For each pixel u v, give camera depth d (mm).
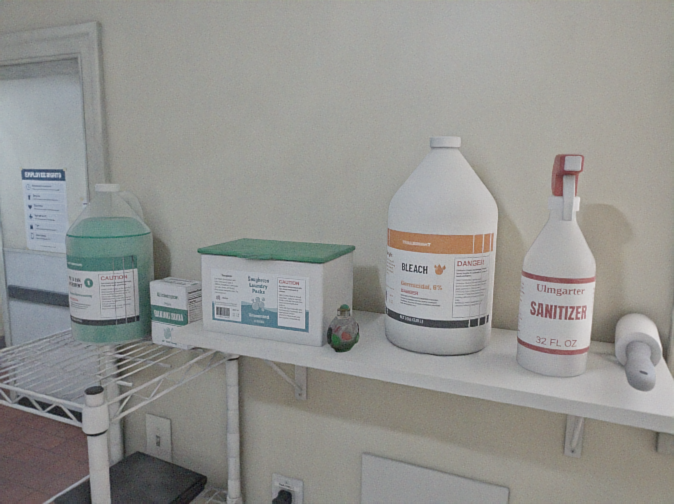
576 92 753
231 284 777
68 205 3488
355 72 881
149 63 1051
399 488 947
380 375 675
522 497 866
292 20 914
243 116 981
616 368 677
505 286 830
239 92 977
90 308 954
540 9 756
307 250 779
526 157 792
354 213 917
